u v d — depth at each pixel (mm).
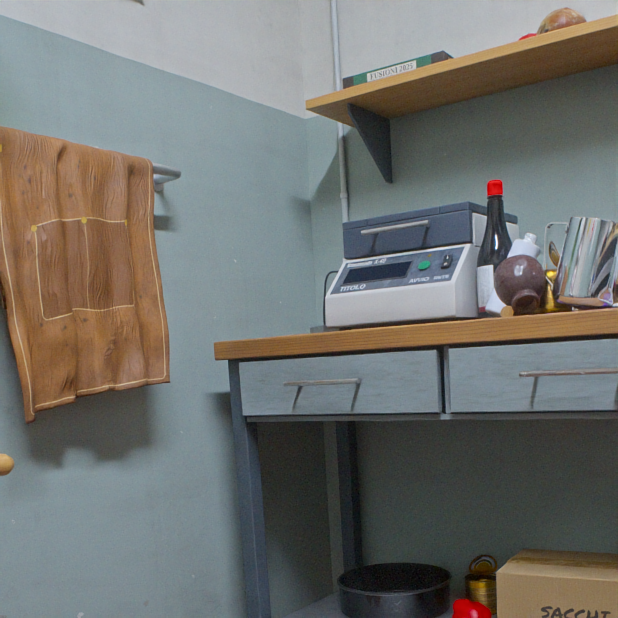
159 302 1584
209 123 1800
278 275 2033
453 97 1812
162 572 1756
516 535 1963
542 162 1768
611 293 1336
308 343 1605
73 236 1419
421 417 1516
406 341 1481
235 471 1937
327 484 2257
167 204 1710
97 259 1446
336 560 2287
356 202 2048
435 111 1886
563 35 1498
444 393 1540
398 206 1984
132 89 1613
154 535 1731
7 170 1307
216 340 1858
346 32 1978
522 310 1401
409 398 1503
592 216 1729
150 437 1707
